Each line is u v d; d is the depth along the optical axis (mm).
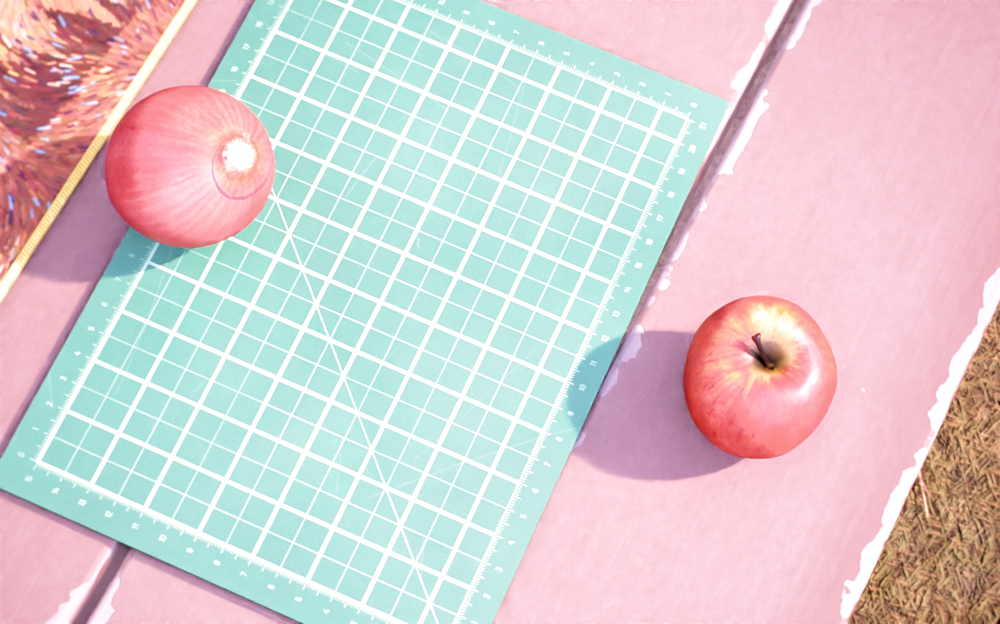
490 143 981
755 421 886
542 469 928
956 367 957
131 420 929
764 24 1014
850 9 1018
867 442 943
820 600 918
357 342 945
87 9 999
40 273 958
